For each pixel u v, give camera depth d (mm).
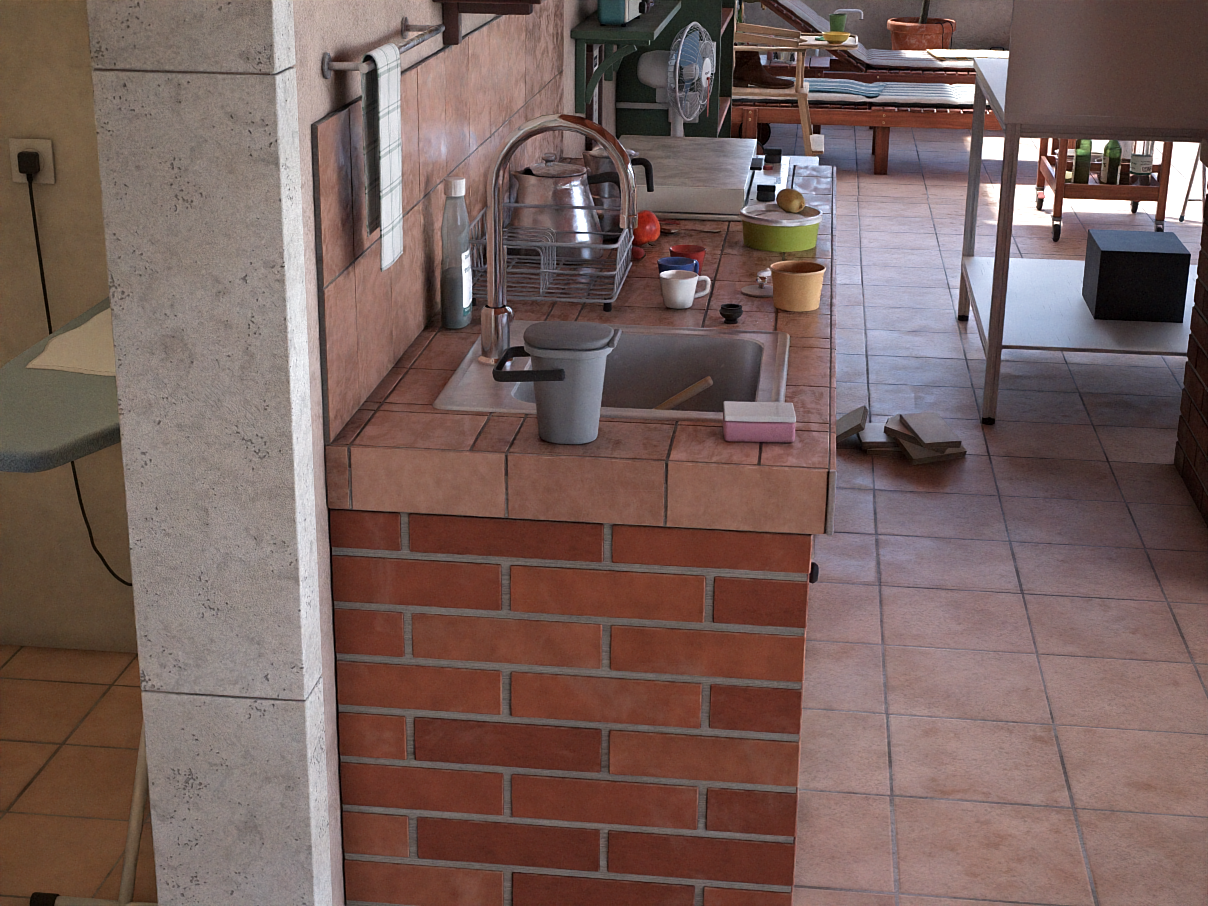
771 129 10302
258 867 2342
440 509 2318
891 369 5836
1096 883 3025
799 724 2364
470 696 2406
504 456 2285
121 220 2080
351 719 2438
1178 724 3561
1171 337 5363
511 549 2330
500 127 3423
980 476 4894
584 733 2403
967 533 4502
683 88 5158
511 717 2413
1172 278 5479
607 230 3423
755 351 2788
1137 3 4870
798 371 2638
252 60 2003
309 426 2209
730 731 2382
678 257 3079
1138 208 8311
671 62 5051
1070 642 3911
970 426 5296
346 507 2332
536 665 2384
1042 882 3026
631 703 2381
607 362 2837
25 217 3528
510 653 2380
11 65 3433
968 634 3944
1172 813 3241
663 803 2424
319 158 2191
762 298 3036
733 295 3053
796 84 7785
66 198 3506
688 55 4955
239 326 2105
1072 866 3073
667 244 3411
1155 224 7582
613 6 4397
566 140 4381
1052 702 3644
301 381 2164
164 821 2336
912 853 3106
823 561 4322
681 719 2380
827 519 2257
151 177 2060
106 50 2018
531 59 3738
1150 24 4883
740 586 2311
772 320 2904
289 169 2072
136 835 2919
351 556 2361
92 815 3194
